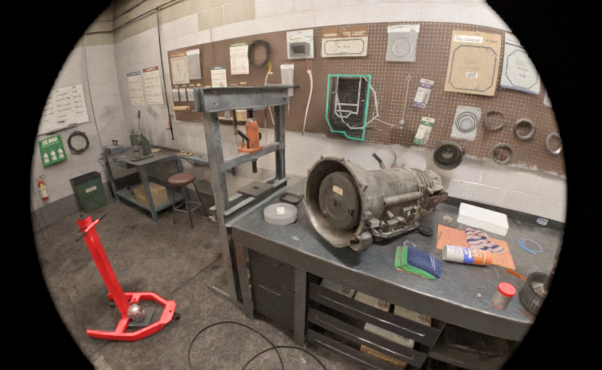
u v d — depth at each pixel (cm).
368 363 139.4
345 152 206.7
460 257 113.0
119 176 387.6
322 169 130.8
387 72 164.5
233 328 175.9
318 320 140.4
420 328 110.4
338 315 155.0
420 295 99.8
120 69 334.1
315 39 180.0
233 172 285.1
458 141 157.9
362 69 172.1
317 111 202.3
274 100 178.3
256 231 142.6
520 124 133.8
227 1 205.9
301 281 135.6
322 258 120.8
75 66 280.1
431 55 146.5
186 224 312.5
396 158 173.9
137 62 305.8
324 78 188.7
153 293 192.5
